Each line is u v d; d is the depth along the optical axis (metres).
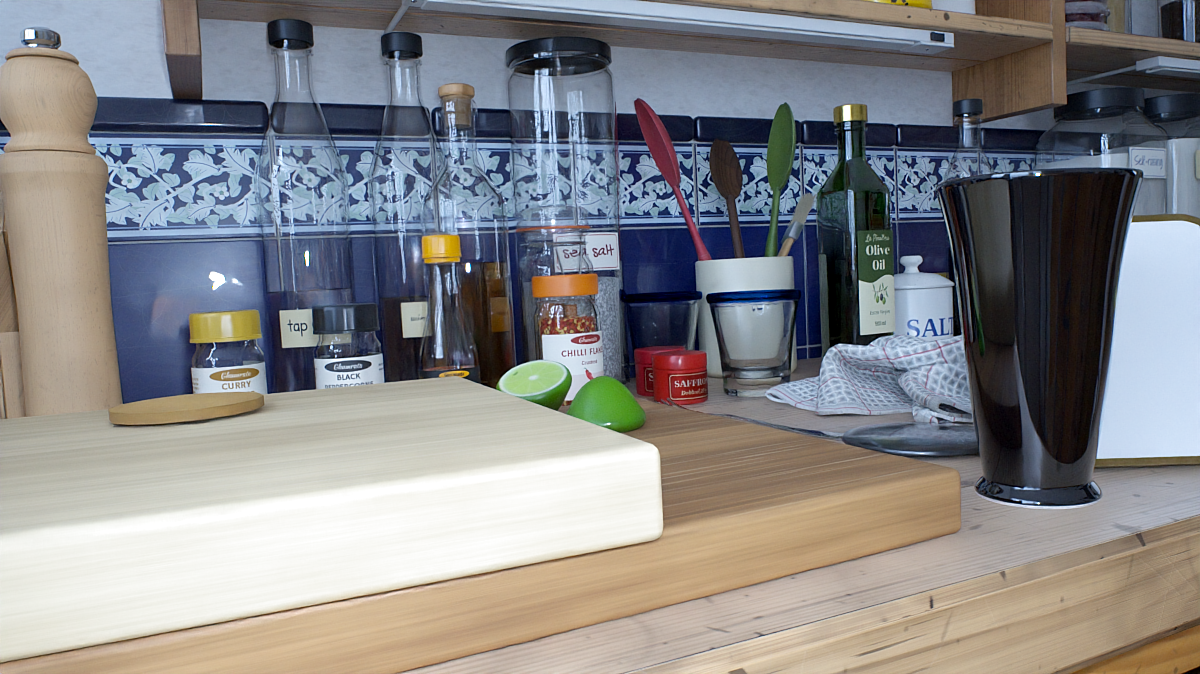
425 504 0.246
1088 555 0.332
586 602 0.279
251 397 0.398
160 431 0.355
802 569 0.320
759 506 0.314
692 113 0.985
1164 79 1.261
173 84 0.707
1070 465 0.384
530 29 0.857
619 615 0.286
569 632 0.279
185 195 0.760
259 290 0.791
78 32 0.727
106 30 0.735
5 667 0.209
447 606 0.258
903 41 0.920
